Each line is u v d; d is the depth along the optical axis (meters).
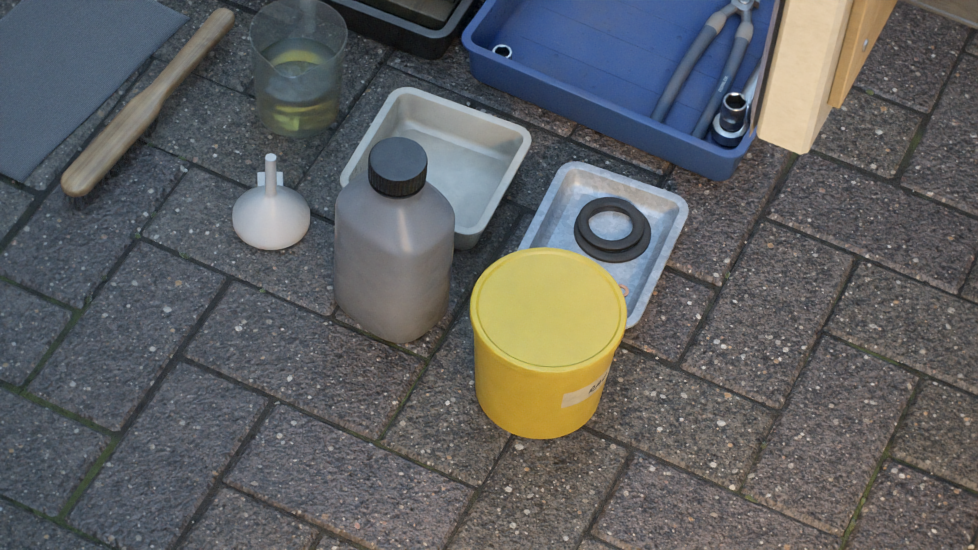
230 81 2.404
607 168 2.369
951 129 2.431
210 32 2.390
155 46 2.421
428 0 2.456
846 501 2.154
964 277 2.322
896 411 2.217
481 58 2.387
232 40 2.437
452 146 2.365
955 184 2.387
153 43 2.423
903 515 2.148
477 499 2.132
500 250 2.302
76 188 2.266
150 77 2.400
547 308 2.111
